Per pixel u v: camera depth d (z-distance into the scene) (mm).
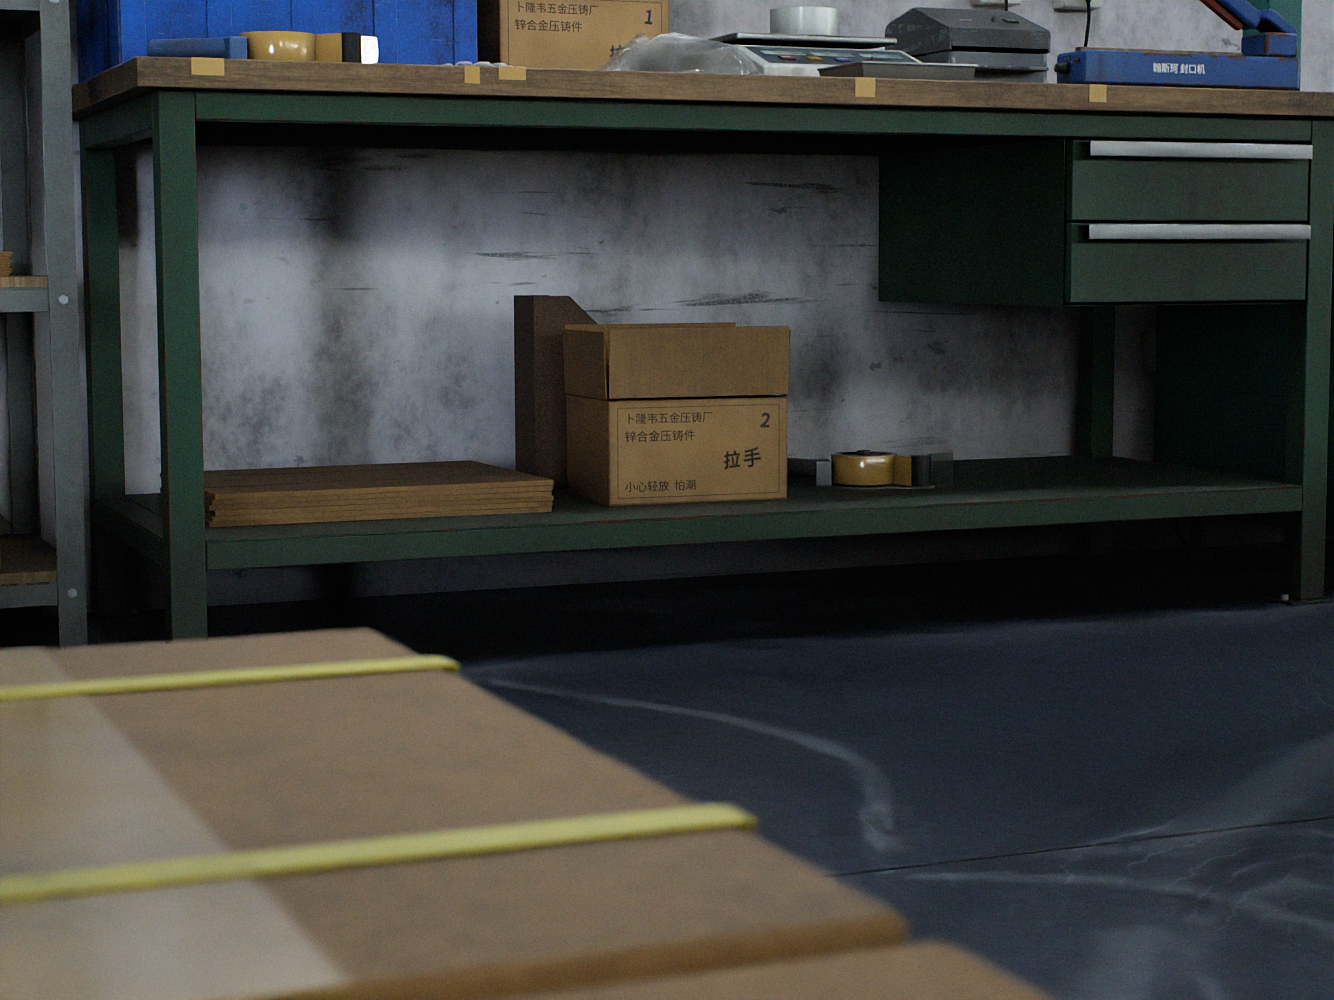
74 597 3335
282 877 368
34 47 3736
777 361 3668
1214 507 3817
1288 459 3915
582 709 3008
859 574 4294
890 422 4399
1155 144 3676
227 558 3193
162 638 3592
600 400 3622
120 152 3803
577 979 326
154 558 3269
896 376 4395
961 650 3452
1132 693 3104
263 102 3154
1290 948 1952
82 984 312
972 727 2882
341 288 3966
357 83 3172
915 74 3564
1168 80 3745
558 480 3888
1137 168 3700
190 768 448
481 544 3333
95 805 416
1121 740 2800
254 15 3418
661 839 391
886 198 4221
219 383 3901
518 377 3943
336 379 3978
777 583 4178
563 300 3861
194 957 324
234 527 3332
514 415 4108
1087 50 3685
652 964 330
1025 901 2098
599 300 4150
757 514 3498
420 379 4035
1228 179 3768
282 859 375
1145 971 1890
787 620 3747
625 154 4143
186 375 3148
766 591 4077
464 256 4045
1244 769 2638
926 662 3350
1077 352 4544
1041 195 3737
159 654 578
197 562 3178
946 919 2042
